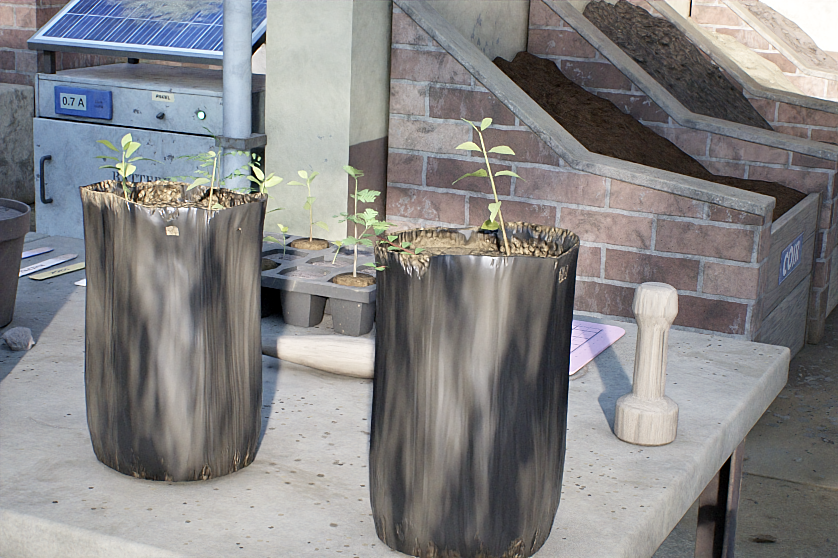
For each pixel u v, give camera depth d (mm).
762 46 5945
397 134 3624
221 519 984
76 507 995
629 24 4941
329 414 1198
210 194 1034
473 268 869
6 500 1002
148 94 3843
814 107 4996
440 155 3586
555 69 4370
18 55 5692
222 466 1045
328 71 3467
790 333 3974
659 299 1129
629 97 4311
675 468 1108
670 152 4230
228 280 1015
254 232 1024
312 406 1215
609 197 3423
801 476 3213
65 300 1509
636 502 1040
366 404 1226
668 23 5041
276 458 1097
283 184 3583
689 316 3399
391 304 904
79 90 3913
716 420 1219
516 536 917
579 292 3504
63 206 4018
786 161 4154
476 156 3545
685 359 1387
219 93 3749
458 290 876
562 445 946
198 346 1010
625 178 3393
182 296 1001
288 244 1572
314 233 3574
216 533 962
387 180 3663
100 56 6009
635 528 998
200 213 985
